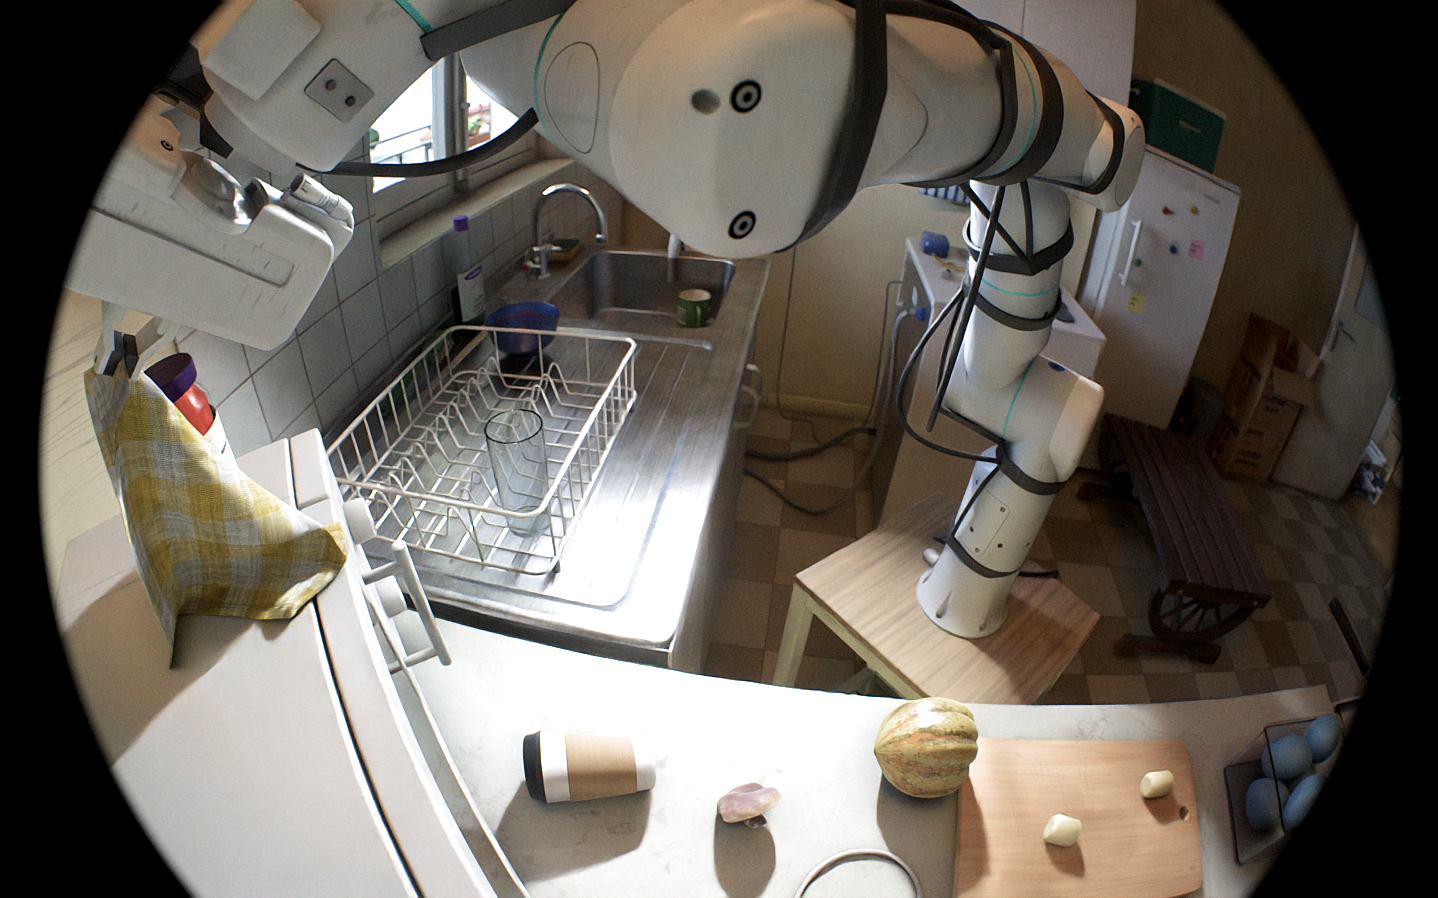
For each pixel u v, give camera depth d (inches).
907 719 19.13
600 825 18.30
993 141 10.25
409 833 8.60
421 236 41.97
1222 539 59.85
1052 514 86.35
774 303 93.42
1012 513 29.92
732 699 22.90
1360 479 91.69
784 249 8.69
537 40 7.35
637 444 35.90
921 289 67.60
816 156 7.32
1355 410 79.93
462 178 50.07
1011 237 20.35
